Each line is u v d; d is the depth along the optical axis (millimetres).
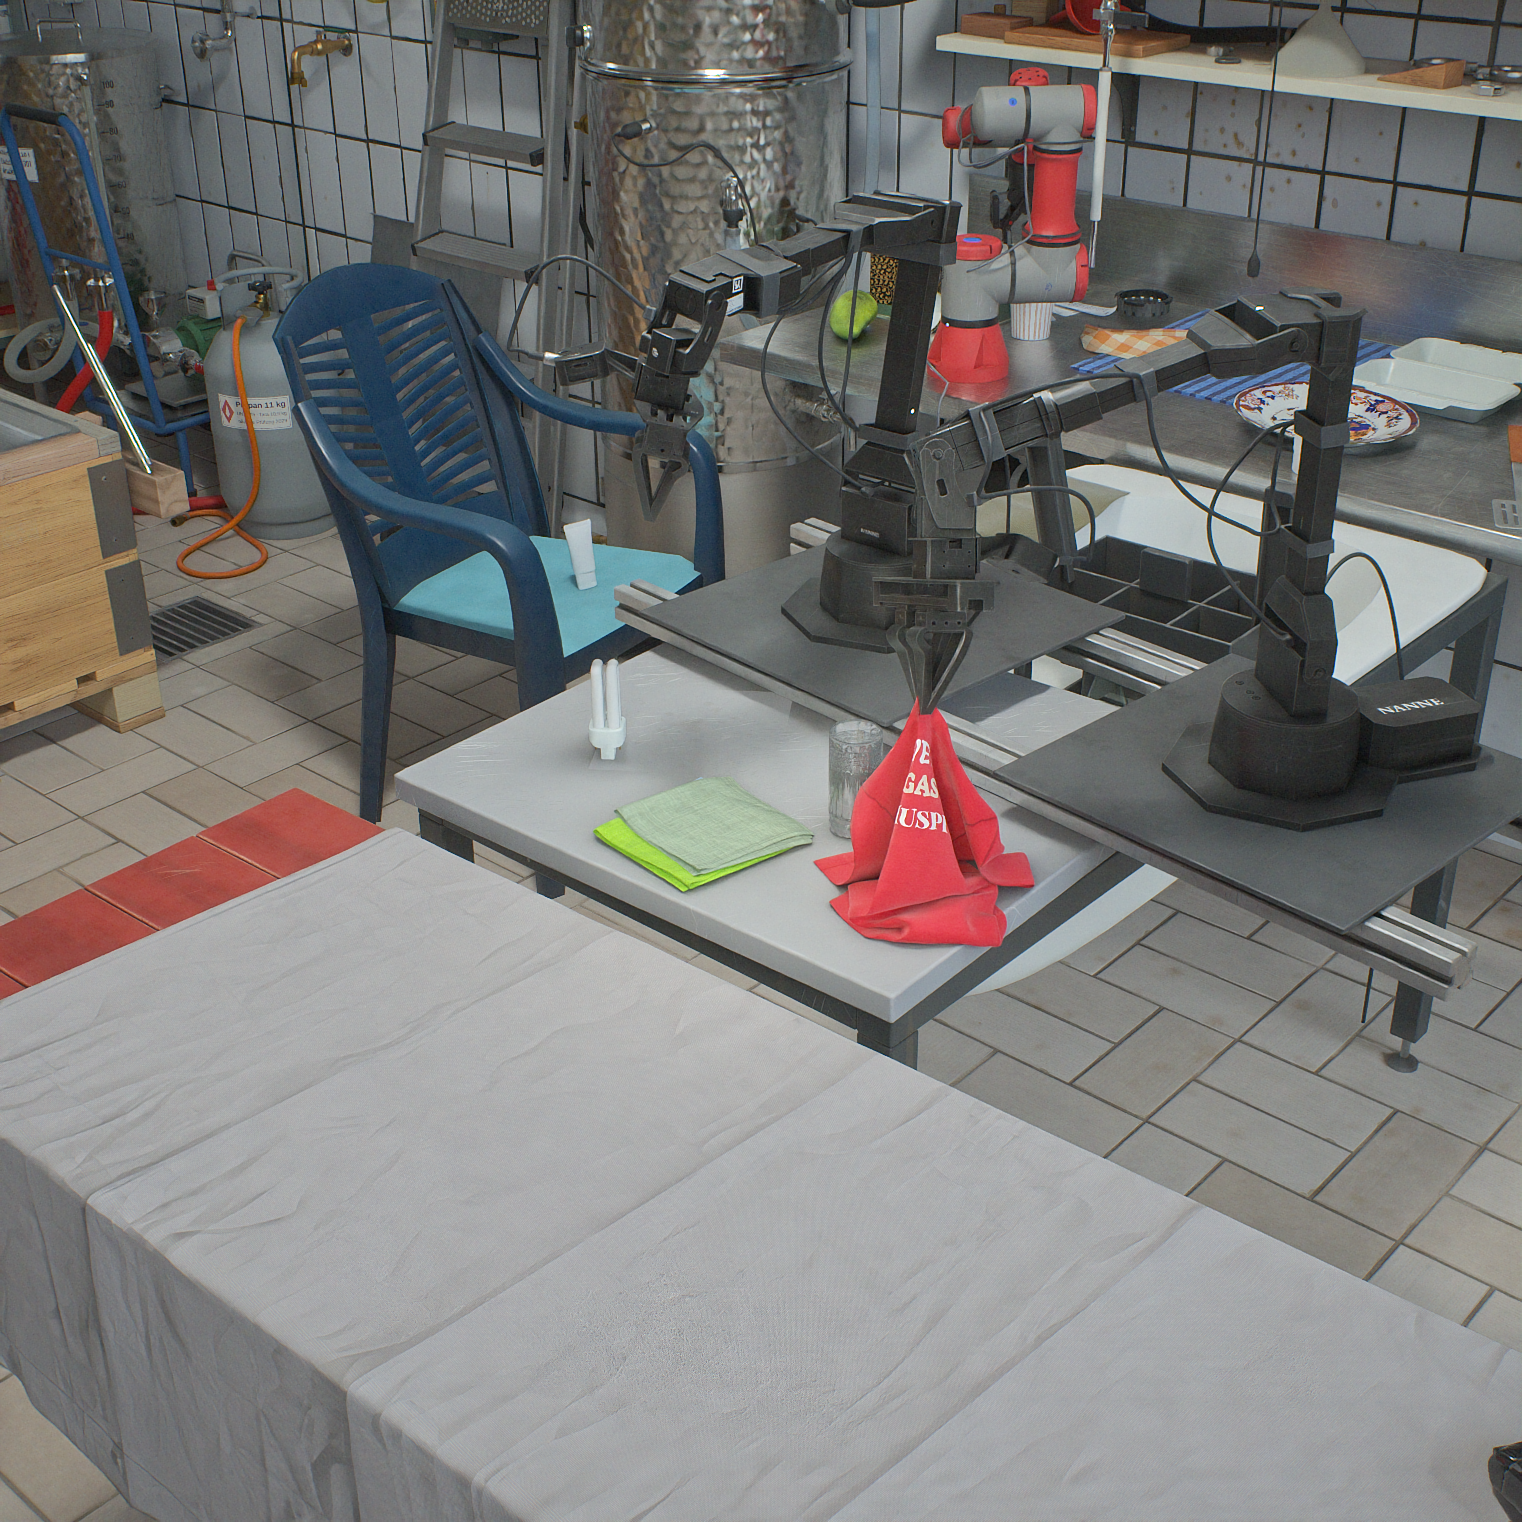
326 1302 1370
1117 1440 1259
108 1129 1540
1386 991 3037
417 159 4751
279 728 3846
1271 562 2363
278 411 4538
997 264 3041
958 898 1734
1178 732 1953
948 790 1754
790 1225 1438
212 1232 1433
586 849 1856
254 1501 1471
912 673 1687
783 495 3785
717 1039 1637
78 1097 1577
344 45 4760
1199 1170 2672
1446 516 2583
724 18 3356
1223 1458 1245
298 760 3729
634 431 3449
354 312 3371
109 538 3675
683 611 2222
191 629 4292
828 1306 1366
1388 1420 1271
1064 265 3042
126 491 3671
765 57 3401
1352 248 3252
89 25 5467
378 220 4921
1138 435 2876
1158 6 3346
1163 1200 1452
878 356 3231
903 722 2004
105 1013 1678
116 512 3669
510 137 4214
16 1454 2257
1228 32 3218
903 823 1698
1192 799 1835
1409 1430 1264
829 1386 1301
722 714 2100
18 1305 1641
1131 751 1919
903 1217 1445
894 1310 1362
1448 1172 2664
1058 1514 1208
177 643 4198
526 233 4588
